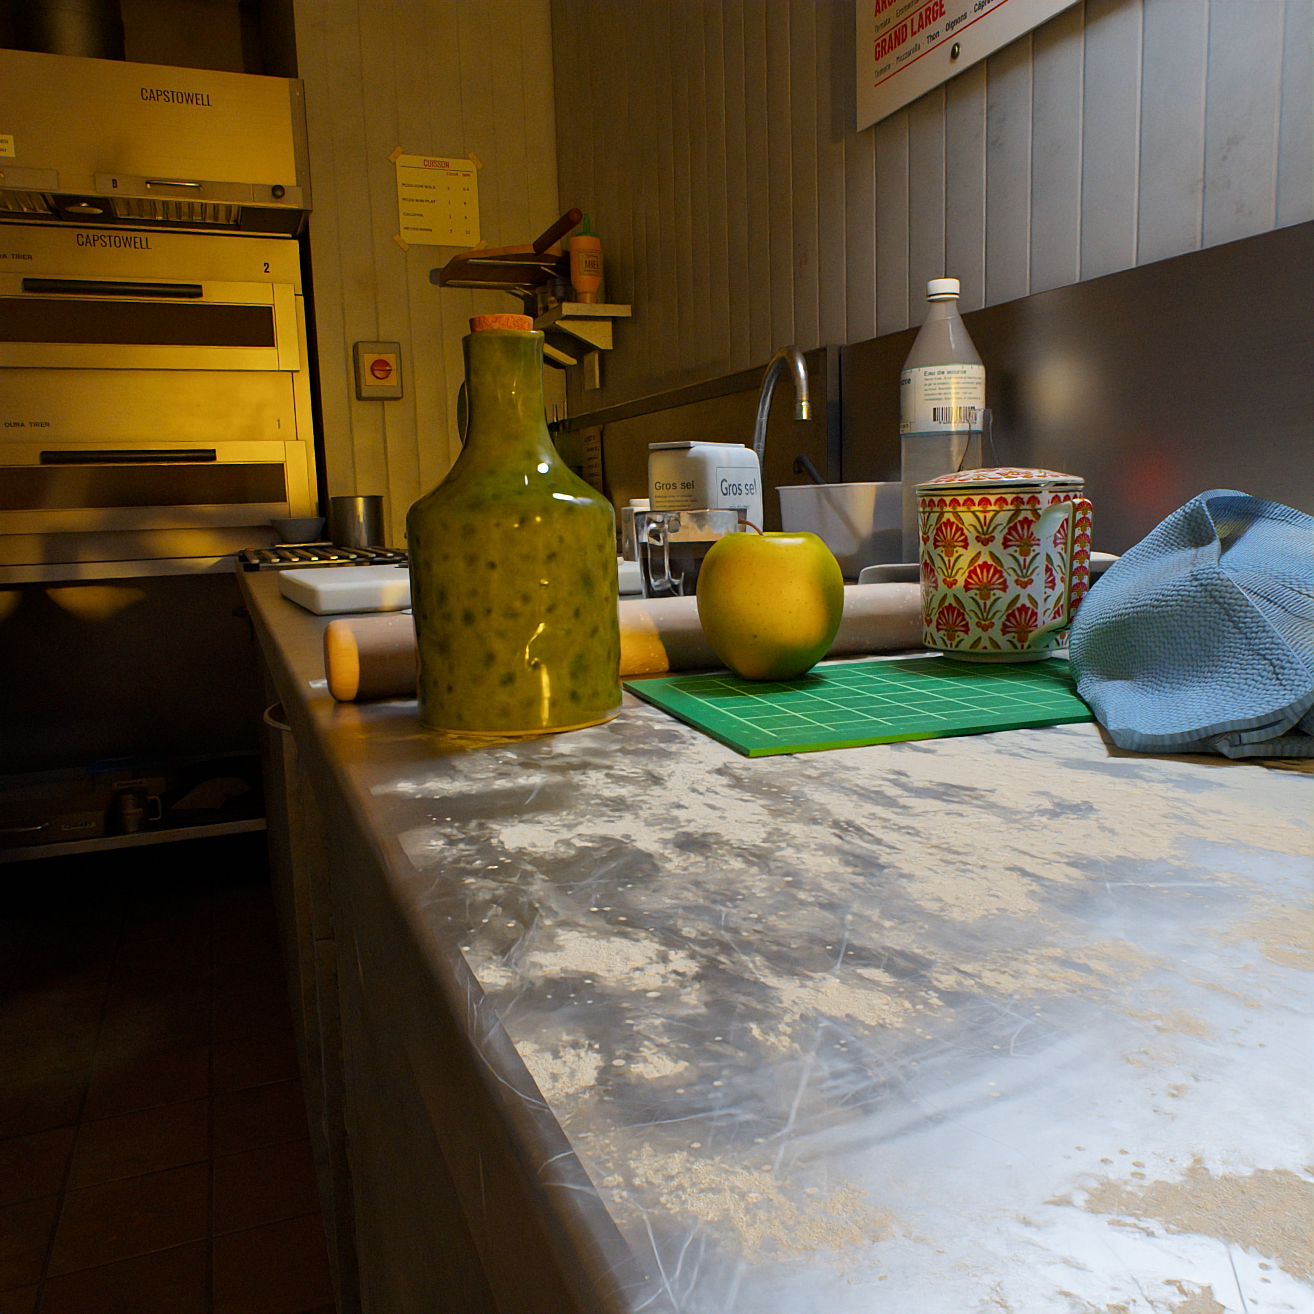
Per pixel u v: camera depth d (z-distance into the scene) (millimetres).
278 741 1510
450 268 2455
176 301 2518
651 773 398
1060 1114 173
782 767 401
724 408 1854
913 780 375
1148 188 1064
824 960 233
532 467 476
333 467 2630
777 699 516
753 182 1803
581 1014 212
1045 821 324
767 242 1775
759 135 1772
